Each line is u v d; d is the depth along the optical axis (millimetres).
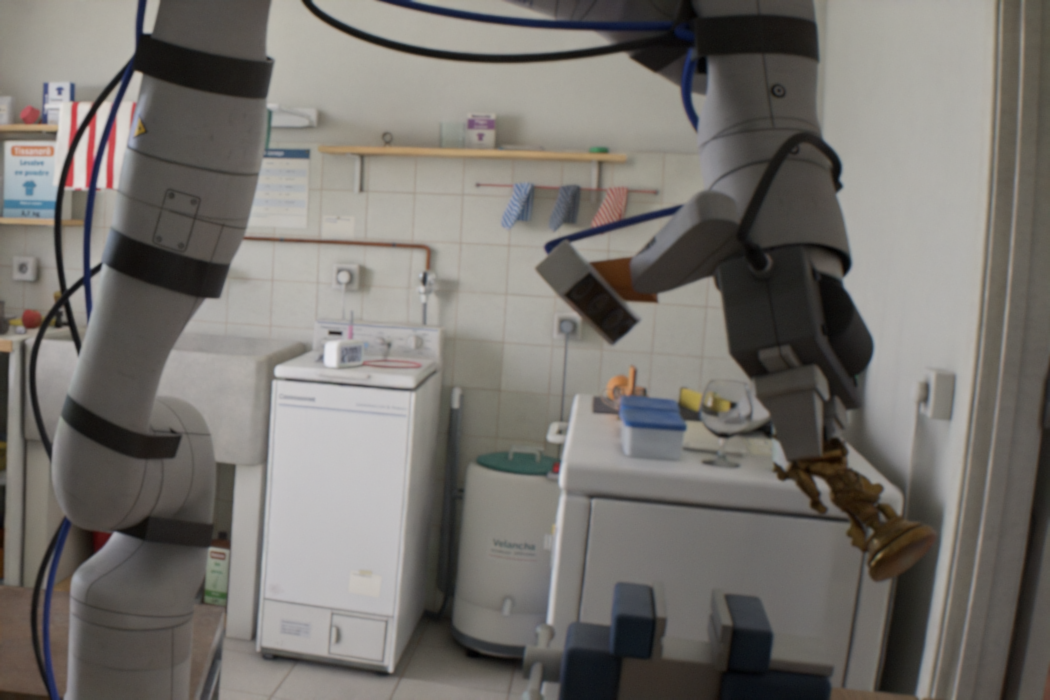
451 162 3822
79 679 904
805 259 566
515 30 3704
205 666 2320
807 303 557
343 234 3993
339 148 3779
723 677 872
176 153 794
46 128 4214
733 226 591
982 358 1760
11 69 4469
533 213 3725
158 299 821
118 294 837
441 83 3820
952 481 1834
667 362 3585
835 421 600
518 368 3786
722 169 639
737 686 862
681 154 3515
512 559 3446
